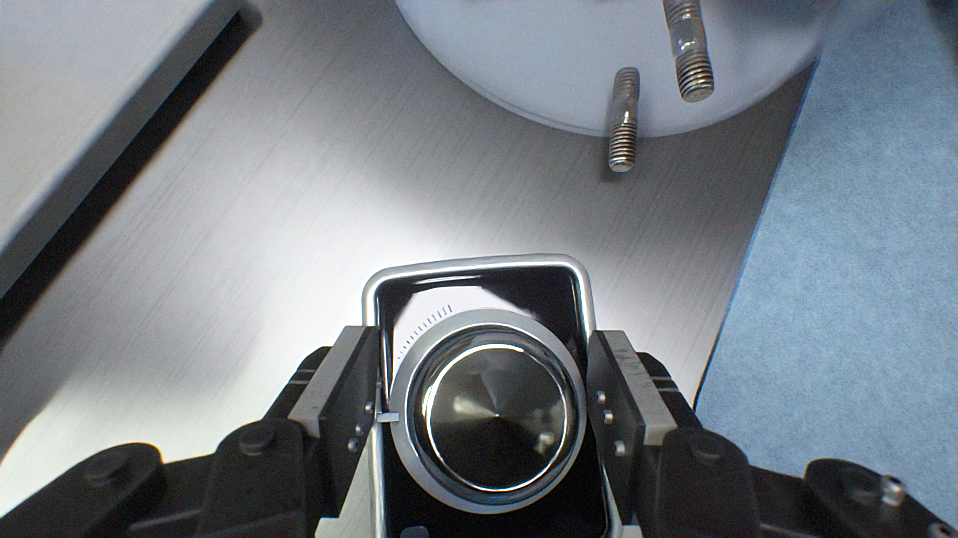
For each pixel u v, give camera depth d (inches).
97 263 5.40
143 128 5.73
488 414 3.74
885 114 6.23
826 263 5.78
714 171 6.04
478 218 5.75
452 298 4.81
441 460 3.66
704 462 2.76
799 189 5.95
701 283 5.74
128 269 5.40
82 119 4.82
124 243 5.46
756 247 5.77
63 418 5.06
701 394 5.39
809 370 5.51
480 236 5.71
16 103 4.81
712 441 2.85
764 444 5.32
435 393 3.75
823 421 5.41
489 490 3.63
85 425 5.06
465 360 3.82
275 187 5.68
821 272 5.76
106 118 4.90
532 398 3.79
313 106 5.91
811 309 5.66
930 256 5.87
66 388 5.12
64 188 4.83
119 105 4.95
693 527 2.35
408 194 5.76
